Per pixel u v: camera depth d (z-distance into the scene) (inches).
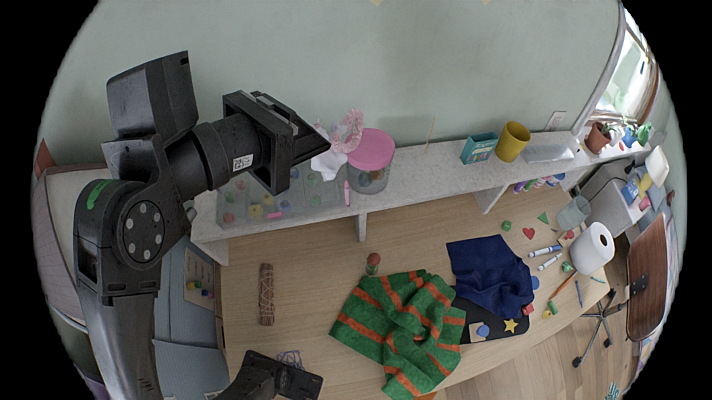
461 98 21.08
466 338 20.67
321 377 18.92
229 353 19.81
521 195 29.02
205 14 10.68
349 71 17.02
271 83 16.35
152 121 4.96
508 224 26.19
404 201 20.85
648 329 14.55
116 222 3.78
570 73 19.26
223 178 8.04
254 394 11.62
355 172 20.24
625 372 28.91
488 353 19.88
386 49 15.99
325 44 14.83
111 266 3.76
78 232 3.58
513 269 23.19
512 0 12.81
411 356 19.62
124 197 4.18
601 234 21.17
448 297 21.79
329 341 20.98
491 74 19.07
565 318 20.73
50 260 6.59
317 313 22.30
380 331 21.30
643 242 24.15
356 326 21.52
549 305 21.41
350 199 20.92
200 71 13.79
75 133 11.79
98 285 3.34
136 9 7.77
